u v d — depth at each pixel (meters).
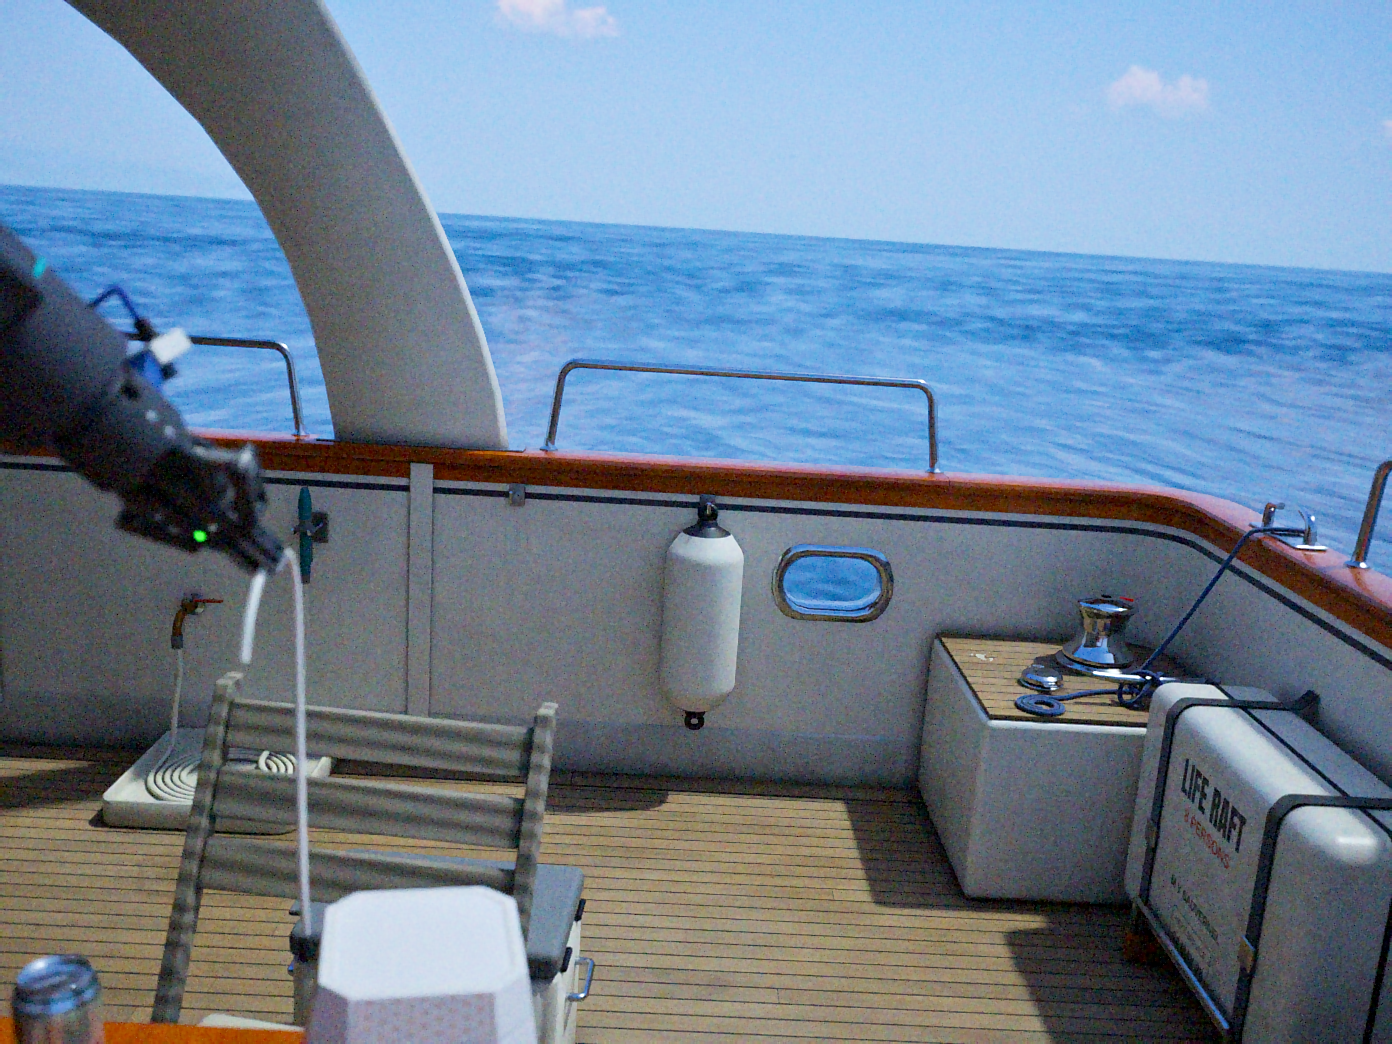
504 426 3.375
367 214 3.070
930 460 3.460
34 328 0.766
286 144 2.977
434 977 0.946
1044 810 2.932
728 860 3.105
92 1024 1.040
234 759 3.394
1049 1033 2.500
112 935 2.628
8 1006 2.379
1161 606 3.414
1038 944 2.818
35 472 3.350
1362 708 2.481
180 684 3.352
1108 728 2.896
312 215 3.073
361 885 1.627
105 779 3.322
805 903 2.928
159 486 0.873
